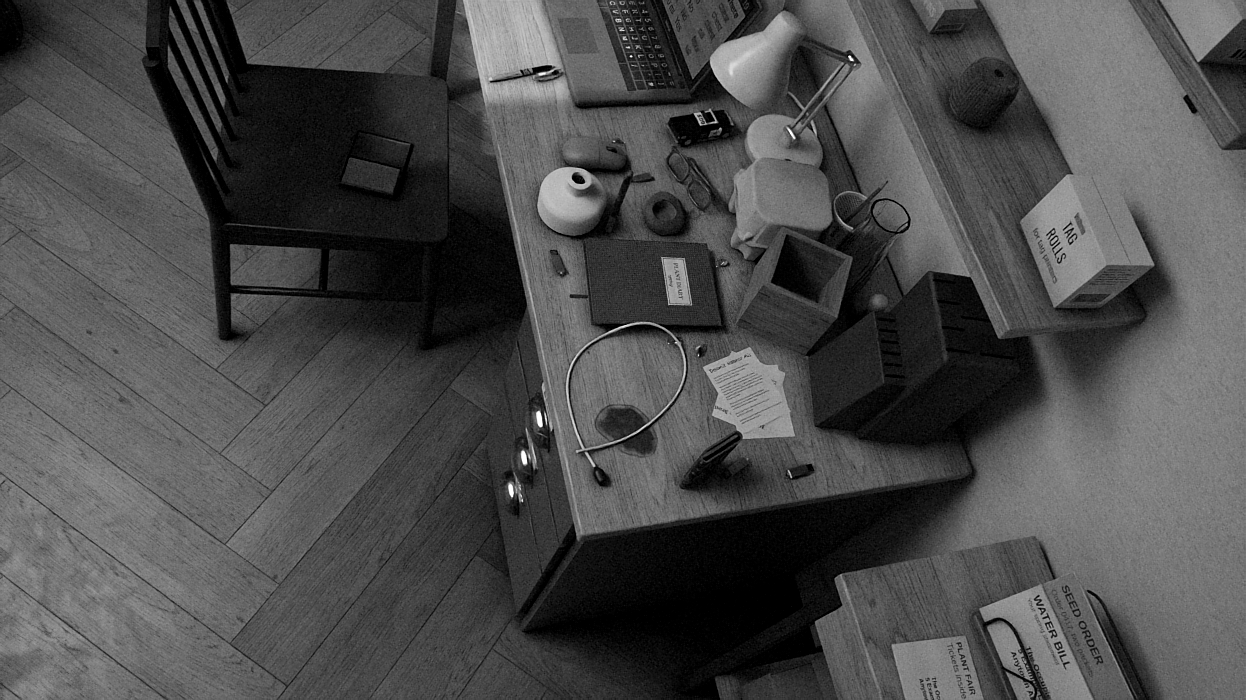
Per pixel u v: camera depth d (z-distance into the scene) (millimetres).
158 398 2024
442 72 2489
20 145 2227
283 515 1971
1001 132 1309
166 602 1838
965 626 1316
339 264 2281
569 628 2002
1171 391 1188
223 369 2089
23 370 1982
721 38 1681
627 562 1627
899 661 1265
